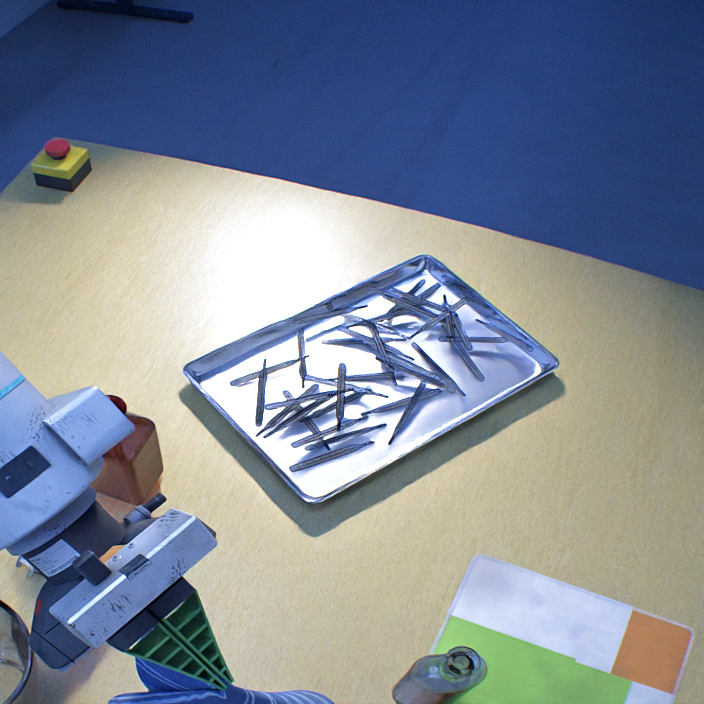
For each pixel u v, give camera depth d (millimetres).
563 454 1090
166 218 1331
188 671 533
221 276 1262
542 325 1204
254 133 2516
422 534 1035
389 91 2635
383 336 1196
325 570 1014
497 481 1071
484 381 1152
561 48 2816
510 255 1279
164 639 515
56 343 1202
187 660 523
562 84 2679
